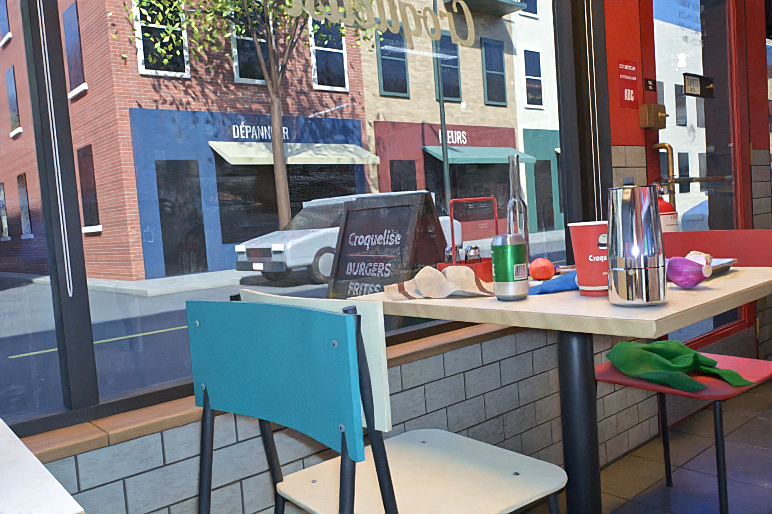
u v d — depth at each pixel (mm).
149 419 1189
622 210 988
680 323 970
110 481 1154
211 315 991
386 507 875
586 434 1391
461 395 1748
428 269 1457
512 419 1891
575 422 1394
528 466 1147
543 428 1990
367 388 848
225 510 1296
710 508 1885
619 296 1042
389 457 1240
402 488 1094
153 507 1201
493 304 1181
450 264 1553
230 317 964
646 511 1895
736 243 1796
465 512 990
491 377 1830
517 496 1032
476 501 1025
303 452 1418
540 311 1064
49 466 1086
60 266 1181
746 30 3018
